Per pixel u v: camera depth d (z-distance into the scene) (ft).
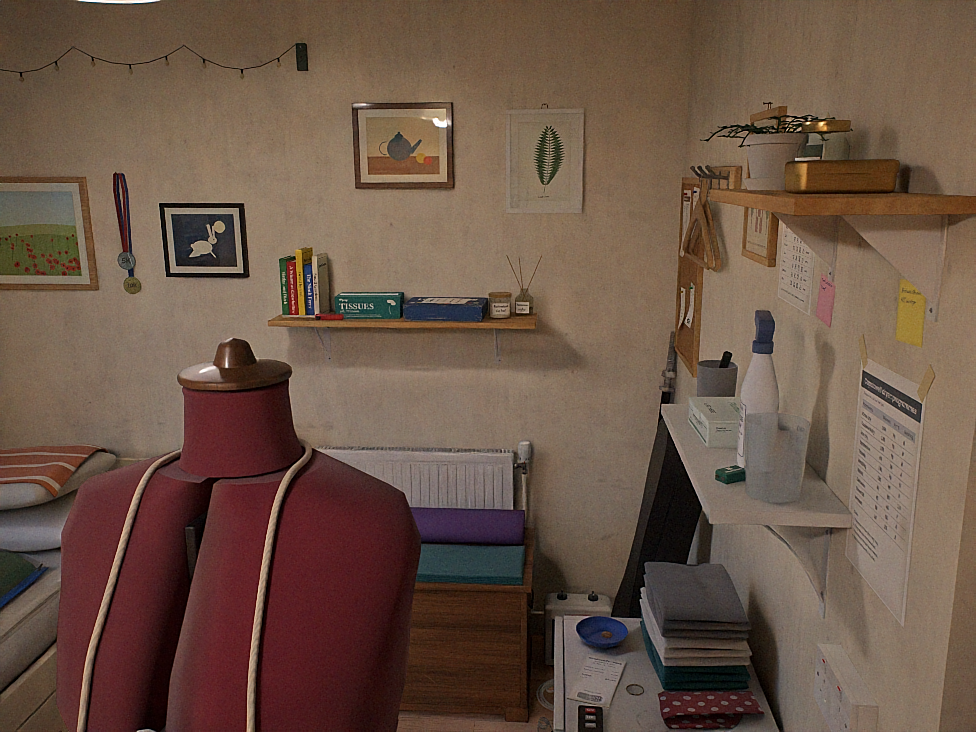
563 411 10.018
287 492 2.246
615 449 10.071
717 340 7.311
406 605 2.307
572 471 10.175
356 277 9.858
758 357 4.479
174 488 2.271
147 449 10.554
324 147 9.555
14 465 9.205
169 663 2.158
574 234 9.547
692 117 8.848
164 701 2.146
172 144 9.686
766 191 3.882
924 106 3.283
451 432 10.188
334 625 2.148
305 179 9.652
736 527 6.482
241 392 2.256
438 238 9.680
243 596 2.140
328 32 9.278
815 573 4.543
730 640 5.360
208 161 9.696
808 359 4.699
